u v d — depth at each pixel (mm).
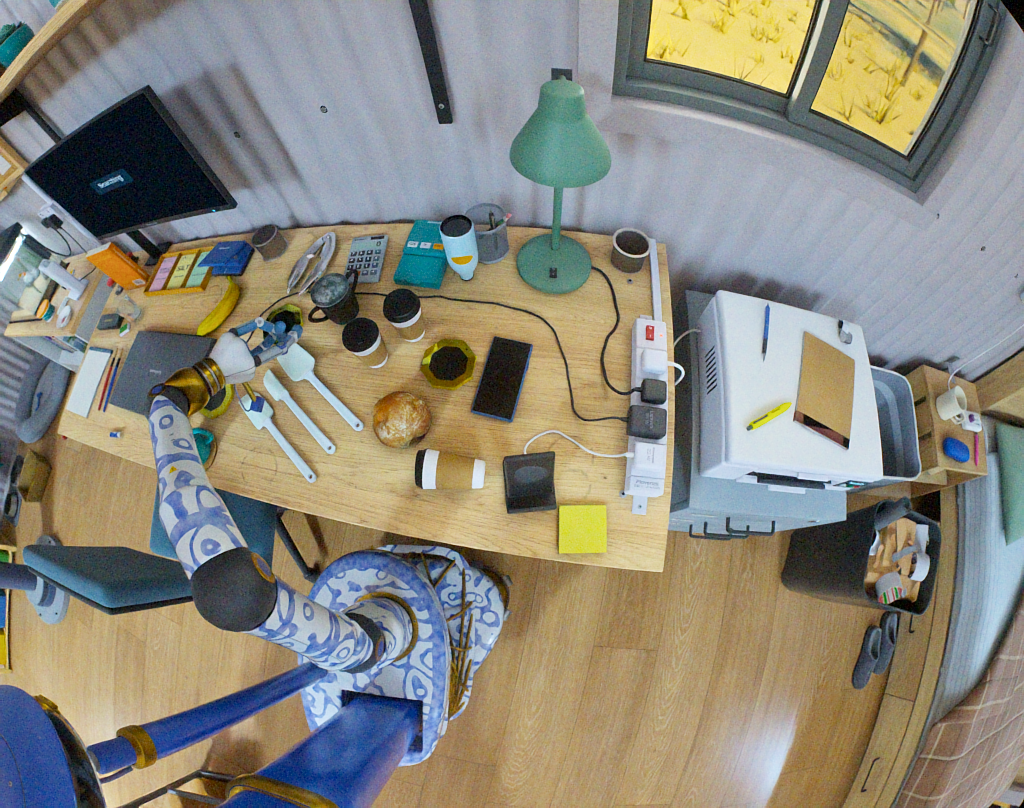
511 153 413
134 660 1391
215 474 771
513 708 1158
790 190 546
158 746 317
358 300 839
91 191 613
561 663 1185
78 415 917
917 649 703
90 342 1004
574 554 620
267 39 463
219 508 417
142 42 424
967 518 632
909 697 628
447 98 569
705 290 923
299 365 797
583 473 658
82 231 983
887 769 523
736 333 673
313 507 715
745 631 1088
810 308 818
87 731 1281
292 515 1495
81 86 475
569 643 1203
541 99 337
